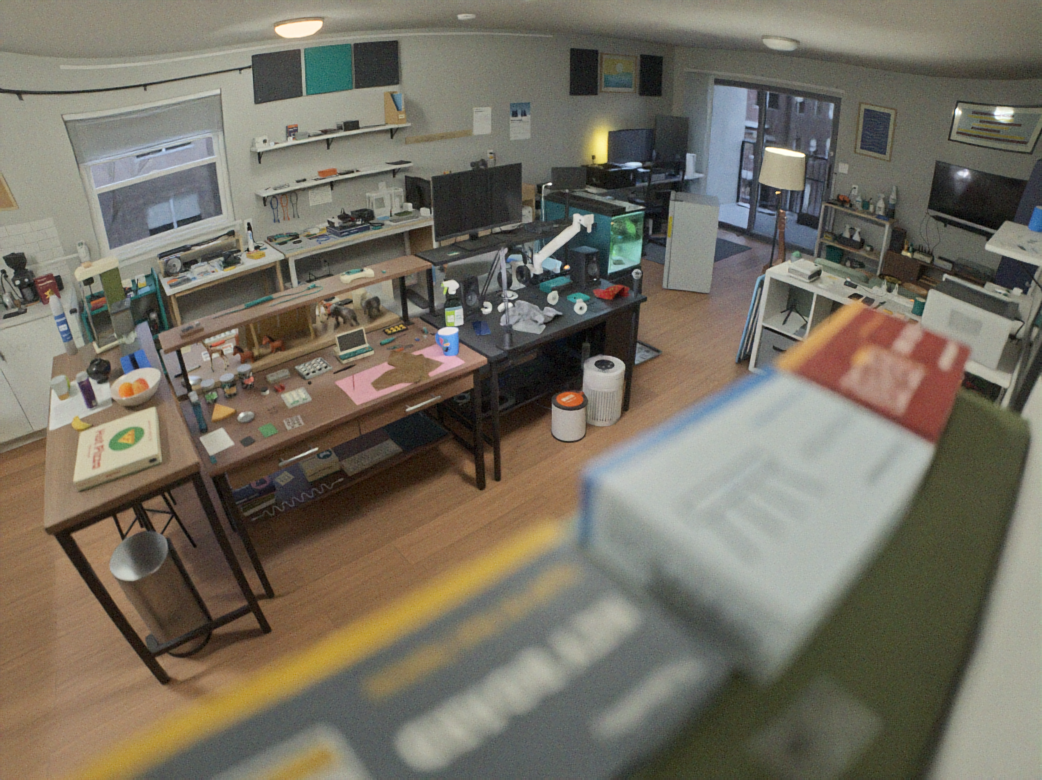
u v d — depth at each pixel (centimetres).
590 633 33.5
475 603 35.6
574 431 328.3
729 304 509.6
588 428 343.3
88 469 151.4
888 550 44.6
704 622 38.1
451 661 31.7
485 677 30.8
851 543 36.2
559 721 28.2
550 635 33.4
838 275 370.6
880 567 43.0
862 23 234.5
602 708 28.9
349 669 30.7
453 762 25.9
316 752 25.6
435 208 263.0
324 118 435.8
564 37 558.0
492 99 537.5
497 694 29.8
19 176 294.6
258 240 443.1
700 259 513.5
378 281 250.9
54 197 312.3
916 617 37.9
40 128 292.5
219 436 204.1
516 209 295.6
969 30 215.4
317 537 262.9
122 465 154.7
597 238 338.0
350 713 28.1
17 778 151.2
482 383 338.8
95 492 148.3
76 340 314.1
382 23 376.3
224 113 375.8
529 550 39.7
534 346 280.0
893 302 326.6
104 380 207.7
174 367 248.2
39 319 291.3
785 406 51.7
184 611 189.7
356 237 435.0
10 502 263.9
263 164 417.9
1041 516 35.7
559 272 342.6
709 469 44.0
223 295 440.1
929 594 39.7
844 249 610.4
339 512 278.8
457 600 35.7
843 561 34.9
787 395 53.4
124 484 152.8
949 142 463.9
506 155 578.9
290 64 389.0
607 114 647.2
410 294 312.9
